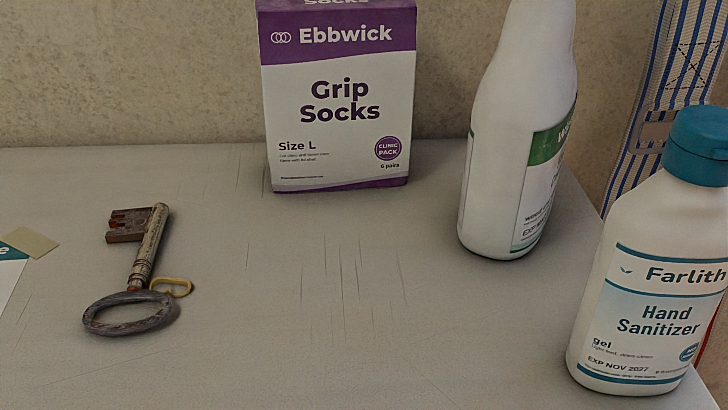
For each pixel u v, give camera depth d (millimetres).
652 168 588
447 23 541
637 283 301
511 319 397
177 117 574
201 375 357
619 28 555
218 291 413
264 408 340
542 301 411
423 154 560
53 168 530
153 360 365
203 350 372
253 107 574
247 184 516
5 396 343
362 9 426
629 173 591
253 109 575
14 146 580
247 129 587
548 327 392
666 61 492
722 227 283
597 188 658
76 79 546
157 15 519
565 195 512
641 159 583
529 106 373
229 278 424
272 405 342
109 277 422
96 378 354
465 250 452
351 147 487
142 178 520
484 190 411
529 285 423
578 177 648
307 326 389
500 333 388
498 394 350
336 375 359
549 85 373
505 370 364
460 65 565
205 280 422
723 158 257
